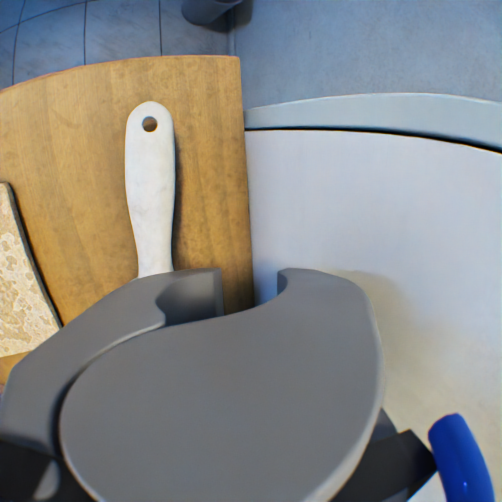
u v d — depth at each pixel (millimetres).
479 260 68
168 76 145
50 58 601
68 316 170
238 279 238
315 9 492
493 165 56
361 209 113
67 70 112
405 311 103
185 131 166
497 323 63
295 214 161
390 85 426
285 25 607
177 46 815
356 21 418
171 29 772
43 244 145
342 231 128
